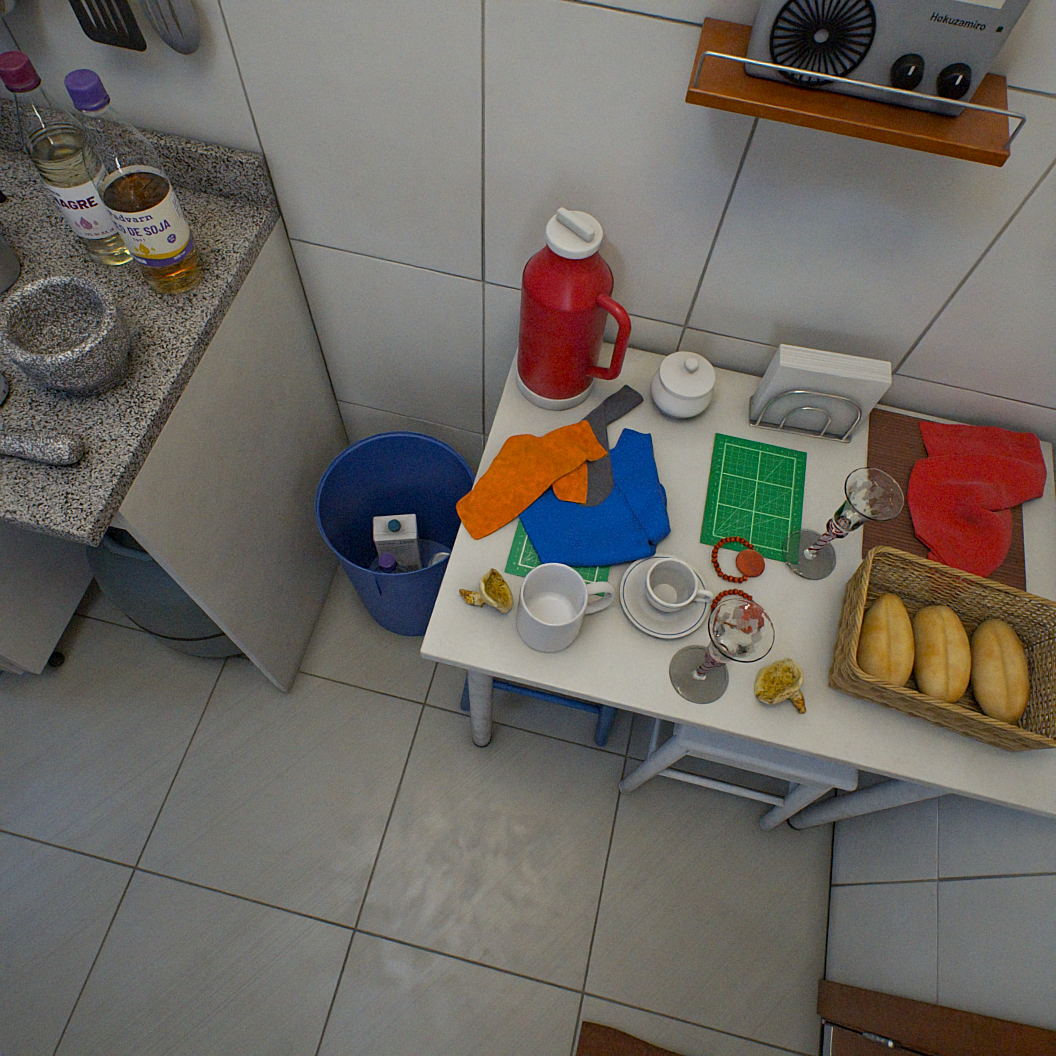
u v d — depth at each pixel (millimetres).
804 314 1029
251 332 1094
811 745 905
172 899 1466
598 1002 1427
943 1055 1039
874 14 623
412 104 893
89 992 1394
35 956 1414
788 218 906
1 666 1499
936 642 910
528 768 1606
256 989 1409
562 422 1087
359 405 1500
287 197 1067
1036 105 735
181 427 972
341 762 1591
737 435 1092
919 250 902
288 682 1627
